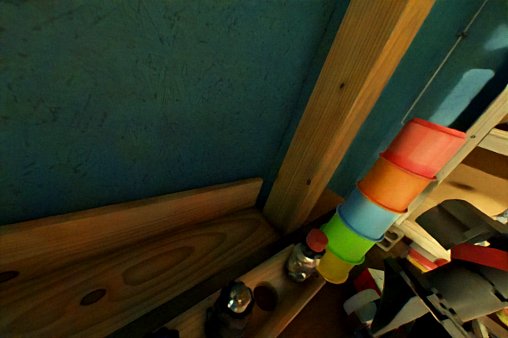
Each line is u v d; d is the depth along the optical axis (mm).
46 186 216
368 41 265
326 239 276
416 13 251
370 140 940
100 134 221
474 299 214
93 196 255
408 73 750
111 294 250
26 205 215
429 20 603
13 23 146
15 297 222
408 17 244
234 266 335
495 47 773
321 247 268
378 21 253
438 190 895
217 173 382
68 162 217
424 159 240
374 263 443
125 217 280
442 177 567
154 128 256
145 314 243
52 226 224
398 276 268
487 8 781
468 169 814
